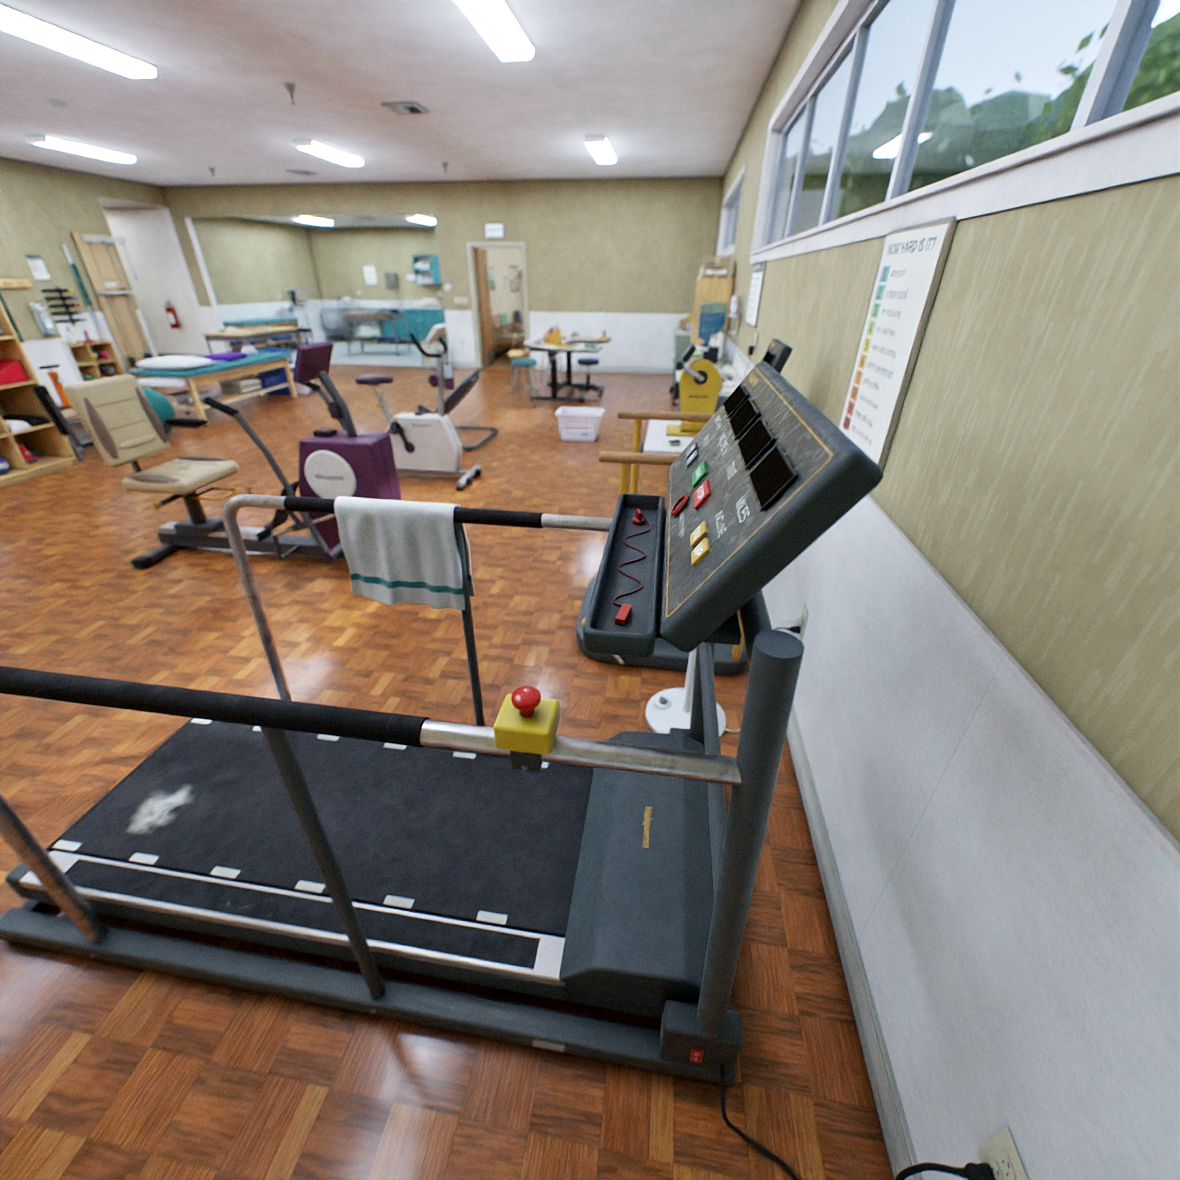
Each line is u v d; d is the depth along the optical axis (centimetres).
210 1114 114.0
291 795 89.6
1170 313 64.7
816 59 271.0
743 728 67.8
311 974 130.9
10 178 765.0
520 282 1345.7
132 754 199.6
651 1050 118.4
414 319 1391.6
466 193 917.4
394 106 510.0
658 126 578.9
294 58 405.8
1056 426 82.0
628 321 977.3
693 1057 111.0
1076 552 76.1
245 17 342.1
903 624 124.2
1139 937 61.3
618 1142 110.7
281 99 499.8
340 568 328.1
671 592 74.4
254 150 702.7
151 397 568.0
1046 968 74.2
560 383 881.1
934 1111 96.9
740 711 221.5
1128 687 66.2
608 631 78.2
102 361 870.1
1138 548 66.4
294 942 132.2
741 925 87.3
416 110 529.7
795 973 137.9
